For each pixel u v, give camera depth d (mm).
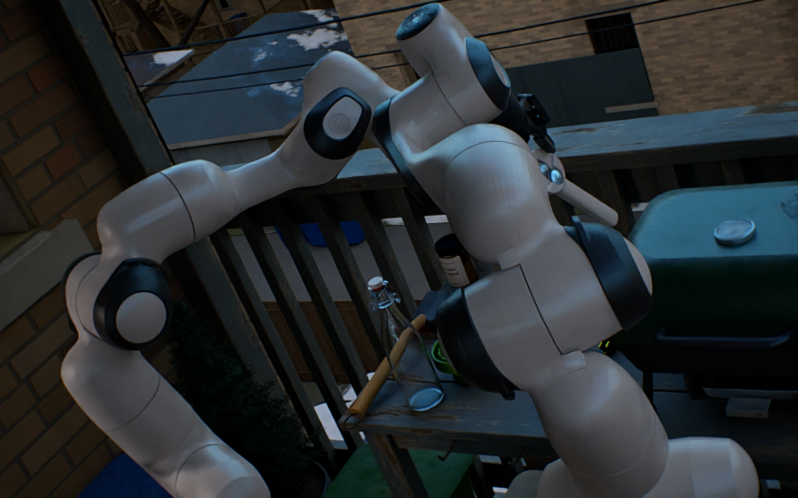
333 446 3105
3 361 2493
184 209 1451
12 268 2470
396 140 1324
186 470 1569
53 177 2624
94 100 2680
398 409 1949
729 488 1195
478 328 1049
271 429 2686
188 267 2876
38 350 2567
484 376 1059
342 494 2456
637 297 1030
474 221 1060
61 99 2651
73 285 1463
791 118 1875
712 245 1549
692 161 1939
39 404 2567
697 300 1515
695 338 1487
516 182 1066
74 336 2659
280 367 2938
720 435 1597
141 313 1385
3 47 2526
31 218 2587
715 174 2010
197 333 2612
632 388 1060
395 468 2025
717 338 1469
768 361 1520
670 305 1540
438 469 2413
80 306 1434
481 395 1896
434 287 2479
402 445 1991
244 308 3151
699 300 1513
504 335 1041
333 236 2546
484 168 1086
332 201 2536
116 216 1426
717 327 1512
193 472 1554
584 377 1041
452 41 1359
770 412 1601
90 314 1409
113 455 2742
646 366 1641
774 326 1466
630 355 1634
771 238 1510
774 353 1500
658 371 1640
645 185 2097
